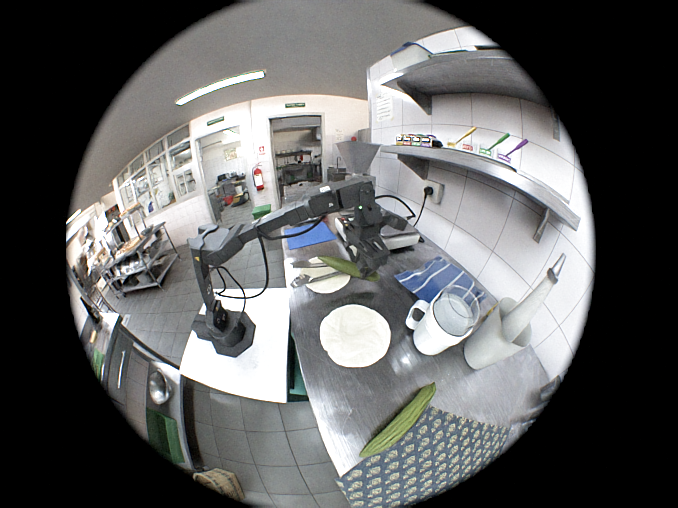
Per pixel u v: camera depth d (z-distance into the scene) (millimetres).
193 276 1626
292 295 395
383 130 699
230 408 519
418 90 303
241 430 395
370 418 149
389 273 453
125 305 806
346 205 246
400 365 230
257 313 543
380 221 271
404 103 462
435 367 207
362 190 229
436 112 343
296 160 5944
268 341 449
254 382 320
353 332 305
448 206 483
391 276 442
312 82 1275
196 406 409
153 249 1387
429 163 506
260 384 318
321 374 230
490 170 167
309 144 5708
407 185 686
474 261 404
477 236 378
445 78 154
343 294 396
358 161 719
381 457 73
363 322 324
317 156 6141
